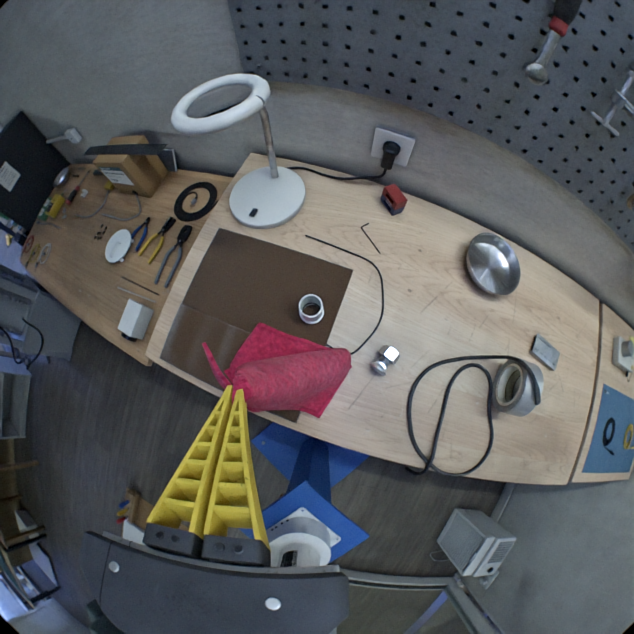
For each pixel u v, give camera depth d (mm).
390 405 474
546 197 387
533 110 233
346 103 408
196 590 52
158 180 733
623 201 232
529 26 105
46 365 1357
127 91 424
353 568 1072
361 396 479
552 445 431
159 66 350
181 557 73
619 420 417
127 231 686
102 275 676
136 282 666
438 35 198
